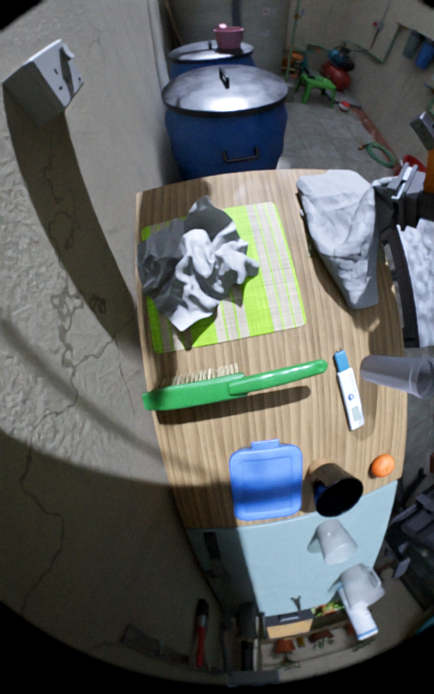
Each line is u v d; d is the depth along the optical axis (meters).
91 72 0.155
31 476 0.092
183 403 0.289
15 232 0.119
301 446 0.334
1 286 0.107
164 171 0.705
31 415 0.118
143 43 0.317
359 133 1.333
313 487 0.266
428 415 1.056
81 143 0.199
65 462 0.138
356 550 0.286
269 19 0.517
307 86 1.176
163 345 0.358
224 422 0.343
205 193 0.391
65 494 0.118
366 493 0.313
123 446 0.249
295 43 1.079
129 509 0.201
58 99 0.093
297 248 0.374
